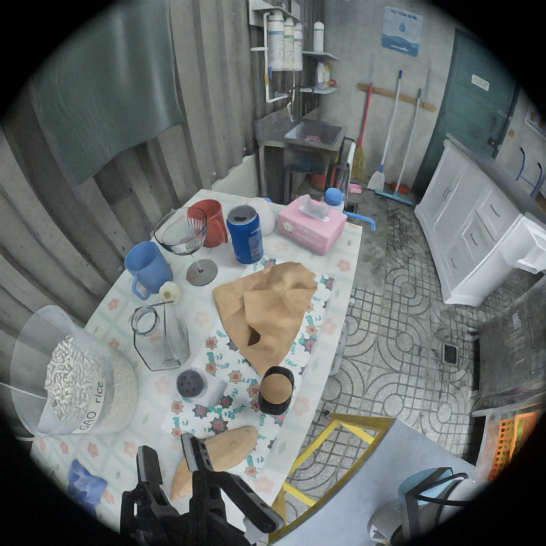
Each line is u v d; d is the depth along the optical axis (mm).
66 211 287
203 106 542
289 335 327
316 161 919
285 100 1037
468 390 801
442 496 88
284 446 242
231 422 266
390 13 673
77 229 327
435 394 845
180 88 407
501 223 686
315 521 193
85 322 382
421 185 1974
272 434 254
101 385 195
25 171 166
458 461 208
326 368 318
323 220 446
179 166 571
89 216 345
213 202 460
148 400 277
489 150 1184
